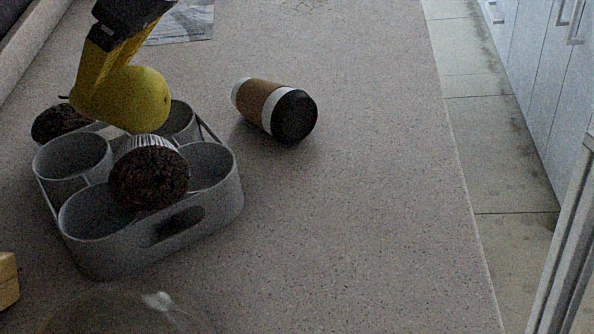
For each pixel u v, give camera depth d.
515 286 1.591
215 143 0.623
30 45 0.890
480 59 2.404
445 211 0.601
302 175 0.659
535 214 1.771
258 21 0.934
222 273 0.566
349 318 0.518
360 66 0.814
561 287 0.785
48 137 0.671
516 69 2.054
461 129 2.090
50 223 0.638
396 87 0.770
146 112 0.551
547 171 1.778
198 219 0.595
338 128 0.717
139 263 0.574
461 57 2.428
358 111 0.739
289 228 0.602
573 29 1.459
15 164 0.717
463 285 0.534
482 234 1.730
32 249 0.612
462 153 1.996
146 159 0.512
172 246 0.586
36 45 0.907
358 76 0.796
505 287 1.591
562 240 0.756
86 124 0.685
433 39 2.550
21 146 0.742
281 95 0.667
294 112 0.671
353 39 0.869
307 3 0.964
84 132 0.657
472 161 1.963
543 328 0.860
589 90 1.456
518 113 2.128
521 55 1.992
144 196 0.526
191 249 0.592
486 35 2.534
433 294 0.529
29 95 0.827
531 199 1.817
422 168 0.651
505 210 1.792
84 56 0.501
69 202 0.578
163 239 0.606
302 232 0.596
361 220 0.602
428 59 0.811
